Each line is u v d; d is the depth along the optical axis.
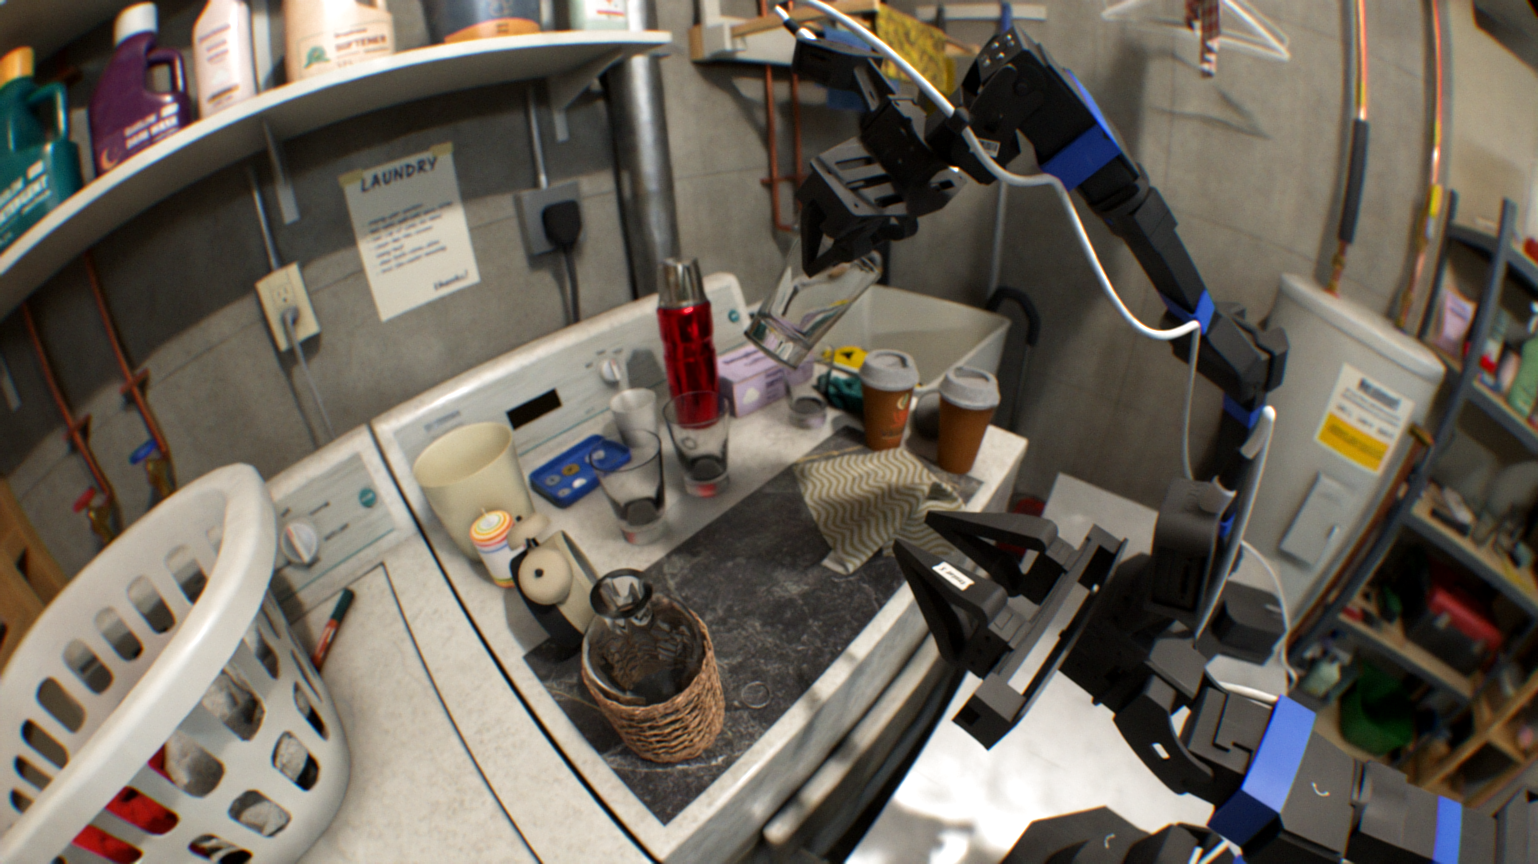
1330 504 0.558
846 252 0.303
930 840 0.380
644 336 0.799
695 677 0.307
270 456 0.578
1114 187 0.217
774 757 0.357
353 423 0.684
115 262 0.262
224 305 0.443
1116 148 0.191
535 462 0.696
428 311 0.722
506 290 0.817
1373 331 0.402
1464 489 0.419
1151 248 0.233
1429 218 0.258
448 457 0.549
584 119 0.770
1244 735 0.146
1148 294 1.081
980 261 1.413
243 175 0.387
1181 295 0.255
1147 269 0.272
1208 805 0.324
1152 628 0.181
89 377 0.273
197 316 0.411
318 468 0.488
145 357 0.354
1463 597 0.375
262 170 0.408
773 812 0.454
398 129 0.544
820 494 0.595
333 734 0.306
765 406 0.776
